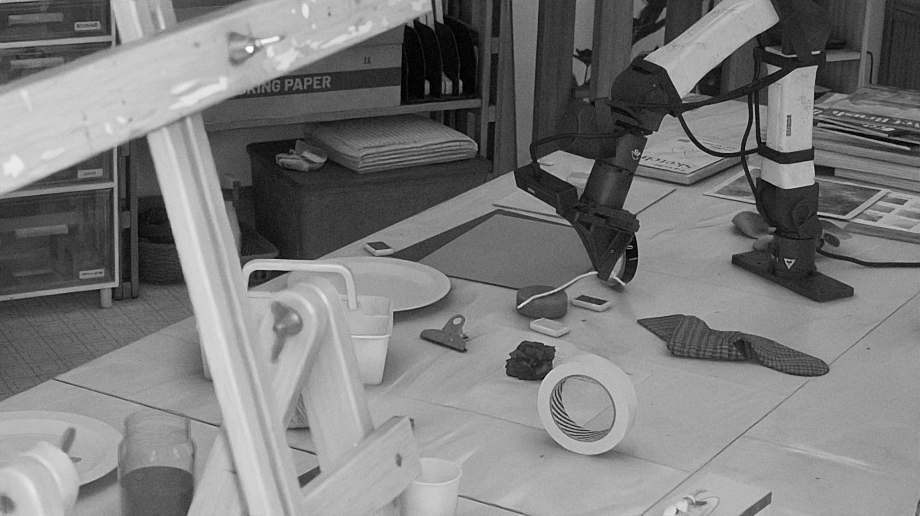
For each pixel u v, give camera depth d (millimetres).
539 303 2851
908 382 2692
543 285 2913
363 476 1231
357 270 3000
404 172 5113
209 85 1037
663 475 2392
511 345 2763
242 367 1105
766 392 2641
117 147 4859
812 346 2802
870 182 3546
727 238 3231
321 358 1261
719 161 3578
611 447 2420
